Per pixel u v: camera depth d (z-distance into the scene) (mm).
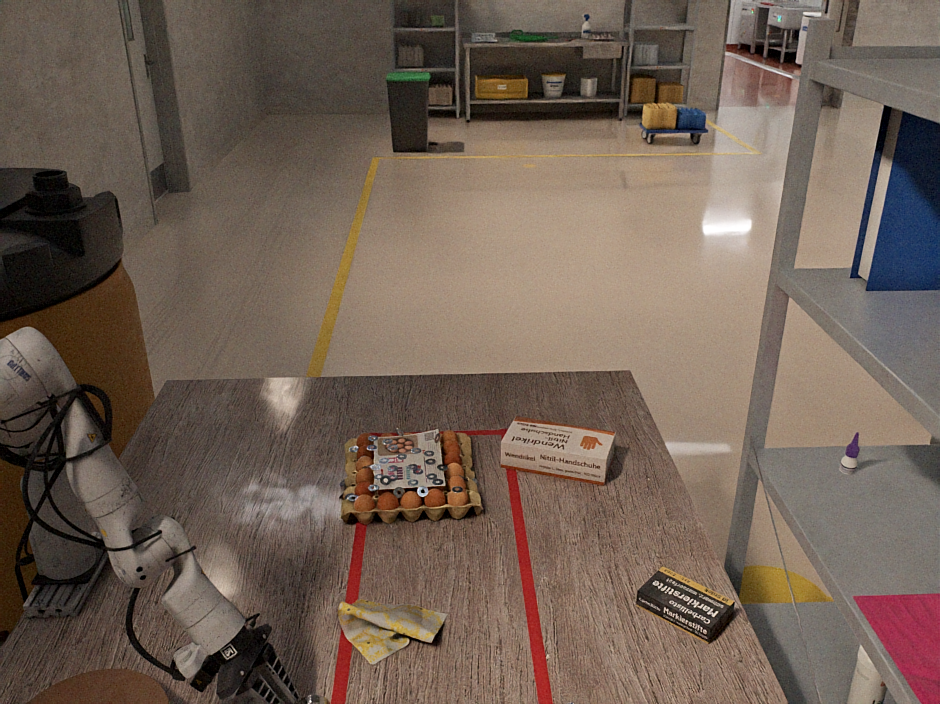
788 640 1771
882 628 1246
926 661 1188
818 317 1378
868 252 1447
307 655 1438
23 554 2360
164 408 2221
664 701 1347
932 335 1268
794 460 1658
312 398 2267
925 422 1078
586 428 1979
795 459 1662
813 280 1481
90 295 2349
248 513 1803
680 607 1487
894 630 1242
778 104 11053
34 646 1460
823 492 1560
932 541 1430
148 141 6670
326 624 1505
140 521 1780
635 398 2258
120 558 1179
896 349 1224
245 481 1913
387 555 1676
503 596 1568
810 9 14572
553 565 1646
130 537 1174
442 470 1823
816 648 1750
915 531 1455
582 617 1517
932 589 1323
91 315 2350
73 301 2292
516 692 1364
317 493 1869
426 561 1659
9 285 2111
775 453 1682
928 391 1108
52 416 1254
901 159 1340
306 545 1705
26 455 1434
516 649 1448
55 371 1101
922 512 1503
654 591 1525
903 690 1145
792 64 14890
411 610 1512
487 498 1849
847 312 1350
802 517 1492
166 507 1824
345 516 1752
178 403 2245
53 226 2250
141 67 6545
